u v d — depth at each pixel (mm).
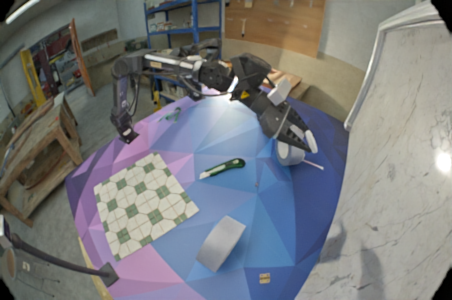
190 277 303
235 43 1582
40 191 1008
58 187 1327
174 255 341
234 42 1581
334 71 1072
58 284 498
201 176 510
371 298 66
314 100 1385
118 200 434
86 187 458
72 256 809
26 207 778
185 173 529
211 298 265
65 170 1303
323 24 868
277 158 578
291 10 948
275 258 336
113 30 2973
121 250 324
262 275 306
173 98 2480
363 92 574
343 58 939
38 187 1036
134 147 613
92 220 374
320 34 935
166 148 610
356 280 125
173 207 435
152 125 717
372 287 81
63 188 1334
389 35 256
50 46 2972
